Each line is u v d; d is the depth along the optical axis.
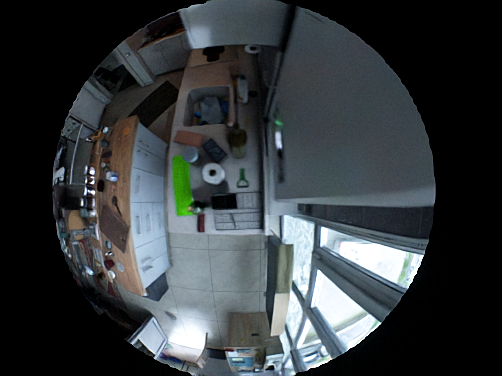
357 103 0.112
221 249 1.819
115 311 1.501
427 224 0.114
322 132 0.206
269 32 0.328
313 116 0.228
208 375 0.666
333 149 0.181
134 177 1.182
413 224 0.190
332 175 0.189
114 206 1.011
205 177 0.867
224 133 0.984
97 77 1.233
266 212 0.905
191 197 0.951
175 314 1.739
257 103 0.999
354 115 0.123
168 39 1.133
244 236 1.830
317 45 0.138
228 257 1.813
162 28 0.990
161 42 1.143
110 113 1.950
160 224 1.654
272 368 0.709
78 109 0.987
